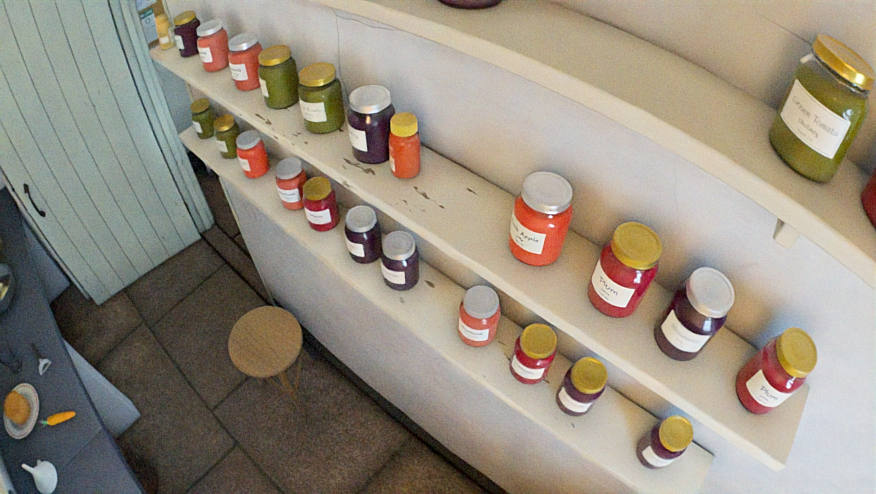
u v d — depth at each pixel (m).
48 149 1.676
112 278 2.388
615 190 0.576
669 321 0.514
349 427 2.090
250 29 0.907
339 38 0.745
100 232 2.169
